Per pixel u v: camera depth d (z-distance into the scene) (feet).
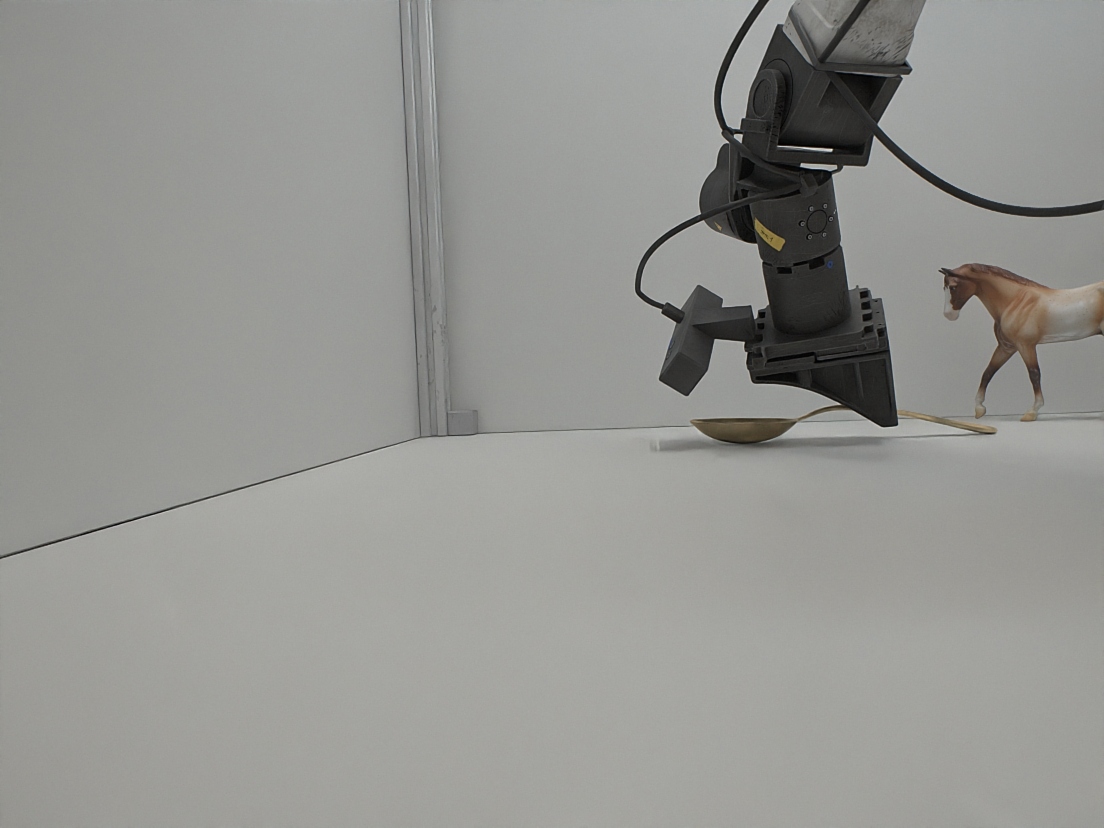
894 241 2.726
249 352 1.517
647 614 0.583
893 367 2.748
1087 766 0.339
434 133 2.751
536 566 0.750
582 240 2.804
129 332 1.145
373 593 0.674
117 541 0.969
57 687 0.481
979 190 2.697
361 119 2.254
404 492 1.322
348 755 0.376
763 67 1.697
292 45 1.777
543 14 2.773
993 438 1.882
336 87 2.056
